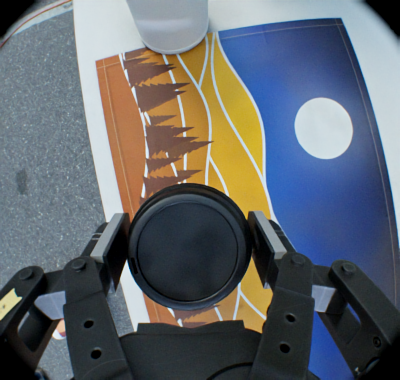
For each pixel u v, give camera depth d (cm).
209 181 20.8
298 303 5.9
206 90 20.9
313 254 20.6
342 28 20.7
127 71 21.0
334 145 20.7
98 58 21.3
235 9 21.2
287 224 20.7
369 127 20.6
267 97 20.8
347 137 20.7
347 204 20.6
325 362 20.5
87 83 21.3
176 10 15.4
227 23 21.2
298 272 7.6
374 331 5.5
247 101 20.8
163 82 20.9
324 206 20.7
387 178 20.6
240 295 20.7
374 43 20.9
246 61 20.8
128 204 20.9
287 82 20.8
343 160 20.6
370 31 20.9
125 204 20.9
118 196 21.2
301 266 7.9
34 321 7.3
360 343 6.0
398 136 20.8
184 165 20.9
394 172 20.8
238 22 21.2
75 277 7.2
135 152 20.9
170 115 20.9
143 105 21.0
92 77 21.3
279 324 5.3
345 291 6.9
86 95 21.3
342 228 20.6
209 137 20.8
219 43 20.9
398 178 20.8
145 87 21.0
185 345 5.4
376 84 20.9
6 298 6.0
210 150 20.8
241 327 5.9
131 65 21.0
